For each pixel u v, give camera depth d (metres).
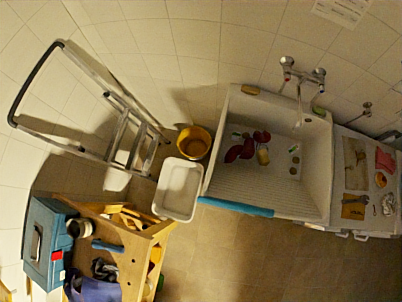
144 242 0.576
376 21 0.255
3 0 0.157
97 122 0.905
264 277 1.250
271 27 0.440
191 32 0.539
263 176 0.882
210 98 0.971
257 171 0.926
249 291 1.213
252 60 0.611
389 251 1.196
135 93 1.097
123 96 1.104
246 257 1.314
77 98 0.693
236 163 0.968
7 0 0.170
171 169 1.534
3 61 0.264
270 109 0.785
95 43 0.637
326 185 0.652
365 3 0.229
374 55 0.357
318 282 1.194
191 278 1.261
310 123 0.787
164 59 0.716
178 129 1.621
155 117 1.456
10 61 0.291
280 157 0.976
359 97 0.566
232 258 1.314
